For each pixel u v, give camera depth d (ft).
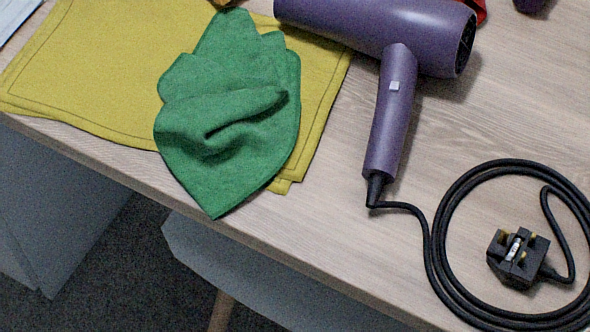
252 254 3.913
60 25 3.325
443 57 2.962
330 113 3.095
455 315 2.697
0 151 4.404
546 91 3.117
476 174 2.951
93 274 5.561
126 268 5.576
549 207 2.878
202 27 3.301
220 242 3.938
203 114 2.945
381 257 2.805
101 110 3.116
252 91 3.022
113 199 5.652
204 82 3.085
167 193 2.950
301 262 2.822
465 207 2.888
